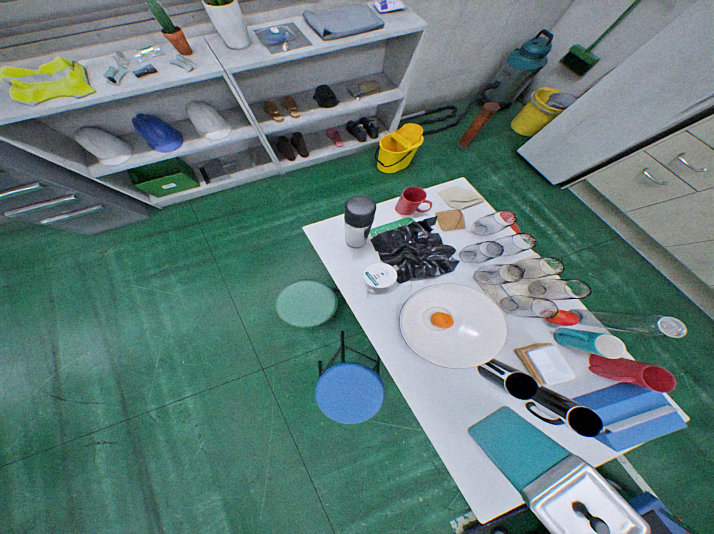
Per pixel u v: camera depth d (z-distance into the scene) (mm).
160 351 1199
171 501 998
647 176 1118
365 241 569
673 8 1060
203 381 1152
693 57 824
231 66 832
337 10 917
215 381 1152
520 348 520
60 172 1037
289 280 1325
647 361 1182
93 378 1157
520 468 358
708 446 1062
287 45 871
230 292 1302
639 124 1024
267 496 1003
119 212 1309
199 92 1079
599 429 404
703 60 811
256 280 1325
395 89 1260
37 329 1236
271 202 1499
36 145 900
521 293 572
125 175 1317
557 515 308
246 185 1543
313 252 1383
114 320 1251
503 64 1517
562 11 1350
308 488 1012
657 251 1302
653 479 1022
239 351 1199
